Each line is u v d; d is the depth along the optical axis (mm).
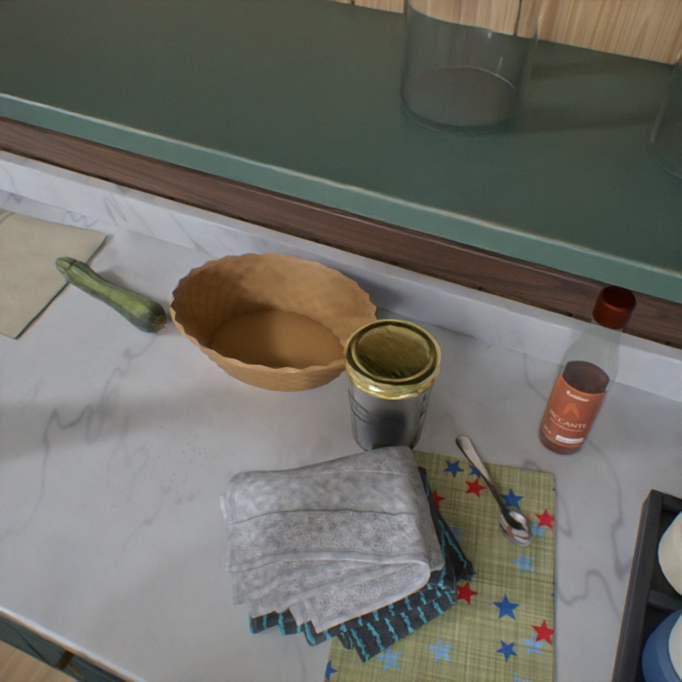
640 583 602
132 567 646
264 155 477
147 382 790
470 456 719
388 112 513
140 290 888
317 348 817
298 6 632
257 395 777
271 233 868
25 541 664
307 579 588
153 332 829
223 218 888
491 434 742
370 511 614
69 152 938
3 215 977
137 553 655
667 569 606
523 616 613
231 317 850
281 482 648
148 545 661
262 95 529
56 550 658
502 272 774
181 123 504
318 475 646
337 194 462
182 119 507
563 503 688
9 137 969
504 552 652
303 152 479
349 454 726
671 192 448
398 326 677
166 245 945
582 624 611
